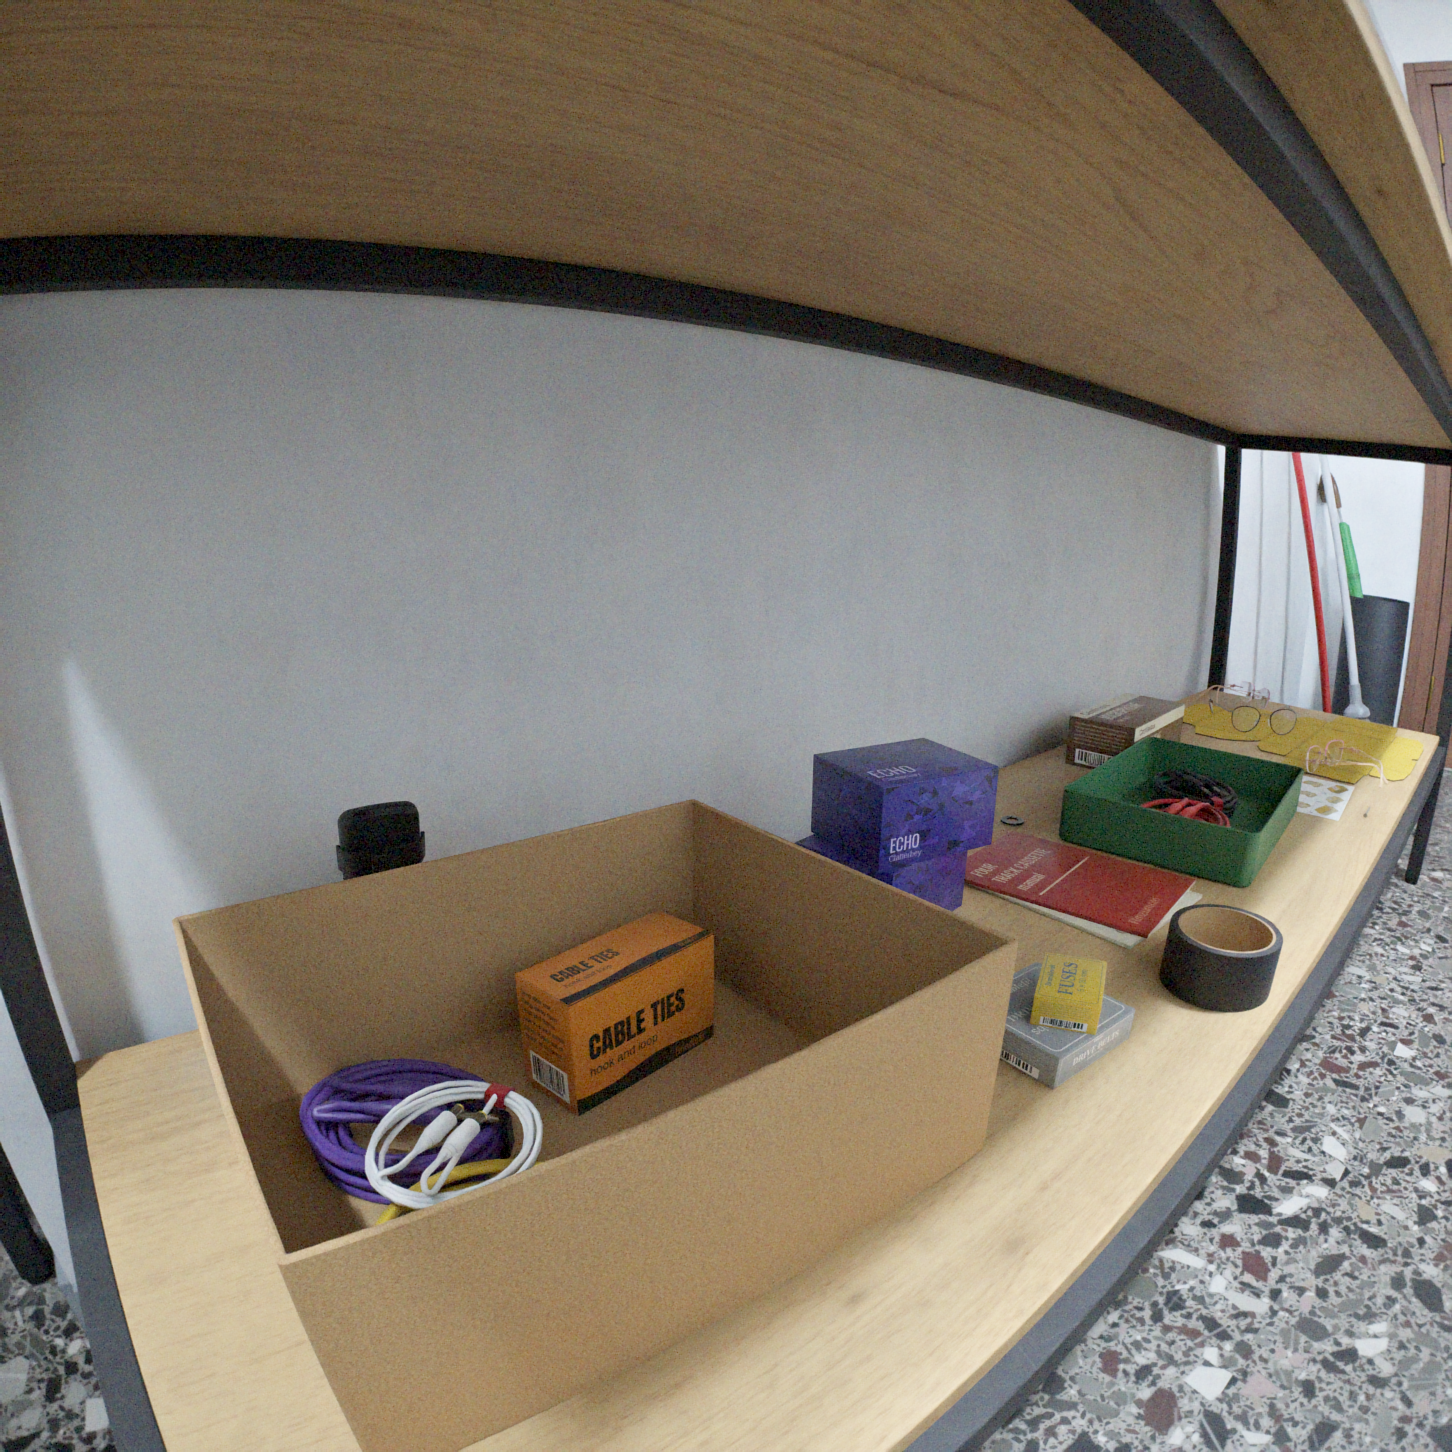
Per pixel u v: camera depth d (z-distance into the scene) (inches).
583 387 27.80
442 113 12.80
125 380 18.78
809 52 11.07
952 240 20.86
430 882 20.76
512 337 25.78
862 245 21.92
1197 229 17.28
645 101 12.94
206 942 17.52
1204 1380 21.24
